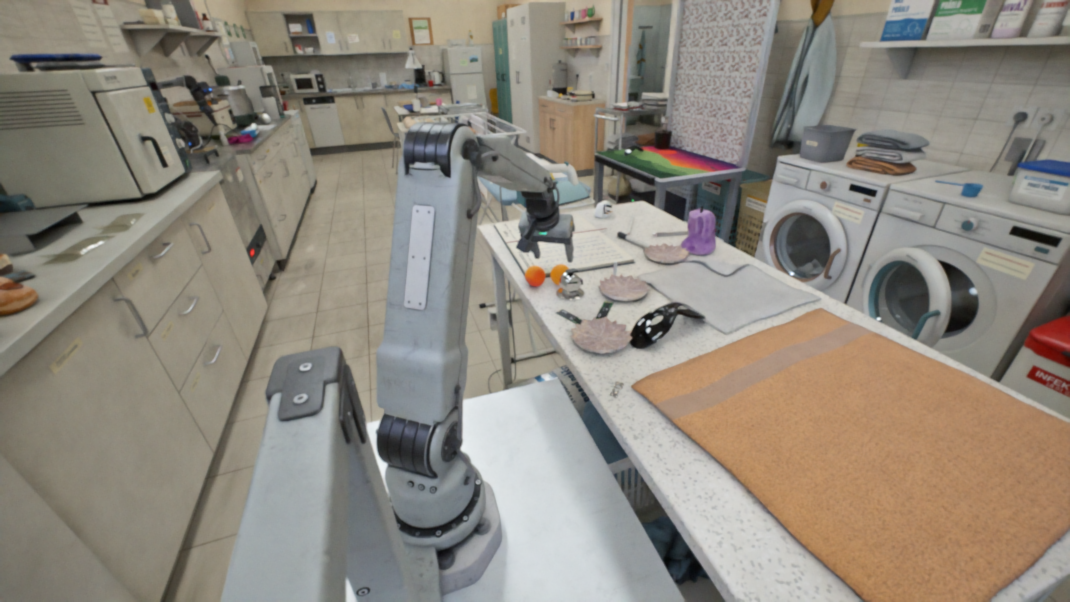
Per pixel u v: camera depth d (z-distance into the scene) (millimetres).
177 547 1323
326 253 3559
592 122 5150
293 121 4647
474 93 7396
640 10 8301
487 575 613
